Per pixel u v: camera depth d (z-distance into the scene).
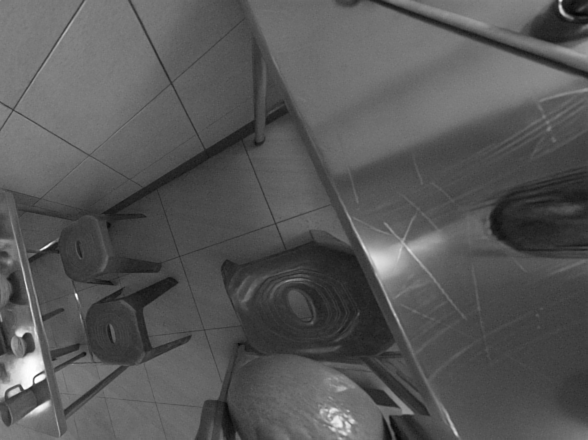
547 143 0.194
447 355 0.234
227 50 0.522
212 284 1.032
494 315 0.216
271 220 0.877
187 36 0.467
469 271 0.223
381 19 0.244
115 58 0.471
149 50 0.474
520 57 0.198
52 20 0.382
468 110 0.216
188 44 0.484
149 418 1.307
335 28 0.266
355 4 0.255
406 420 0.075
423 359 0.244
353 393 0.081
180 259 1.119
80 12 0.382
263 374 0.095
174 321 1.163
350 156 0.266
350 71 0.261
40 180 0.820
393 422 0.078
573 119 0.187
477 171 0.216
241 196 0.934
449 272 0.230
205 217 1.029
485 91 0.210
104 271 0.911
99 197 1.083
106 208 1.237
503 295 0.212
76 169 0.813
